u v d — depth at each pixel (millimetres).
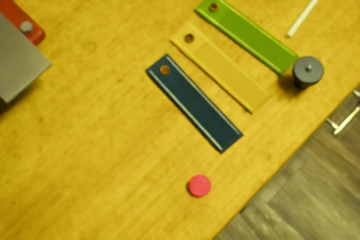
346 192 1372
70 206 516
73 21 584
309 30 572
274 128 536
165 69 562
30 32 561
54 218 512
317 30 572
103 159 530
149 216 510
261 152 528
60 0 593
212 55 562
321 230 1342
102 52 570
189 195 516
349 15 577
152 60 566
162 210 512
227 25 573
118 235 505
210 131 533
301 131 535
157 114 545
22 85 505
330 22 575
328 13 579
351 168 1393
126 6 588
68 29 581
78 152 534
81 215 512
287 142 531
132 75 560
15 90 503
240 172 522
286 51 561
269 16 579
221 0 584
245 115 542
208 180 512
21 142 539
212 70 556
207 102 544
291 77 555
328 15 578
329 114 543
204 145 533
